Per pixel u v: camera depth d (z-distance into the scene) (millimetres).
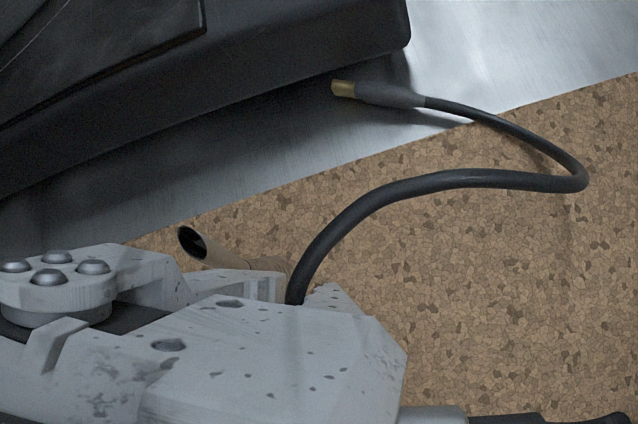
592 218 182
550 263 181
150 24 187
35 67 200
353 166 211
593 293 173
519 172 129
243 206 217
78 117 200
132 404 52
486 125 203
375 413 55
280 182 221
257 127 232
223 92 212
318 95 230
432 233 195
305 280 134
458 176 128
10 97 198
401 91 206
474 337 180
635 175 182
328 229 133
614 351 164
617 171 184
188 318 72
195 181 231
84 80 188
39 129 200
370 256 198
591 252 178
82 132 211
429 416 73
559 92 204
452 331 182
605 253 176
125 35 189
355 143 219
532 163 194
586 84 202
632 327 165
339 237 133
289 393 51
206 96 212
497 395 171
